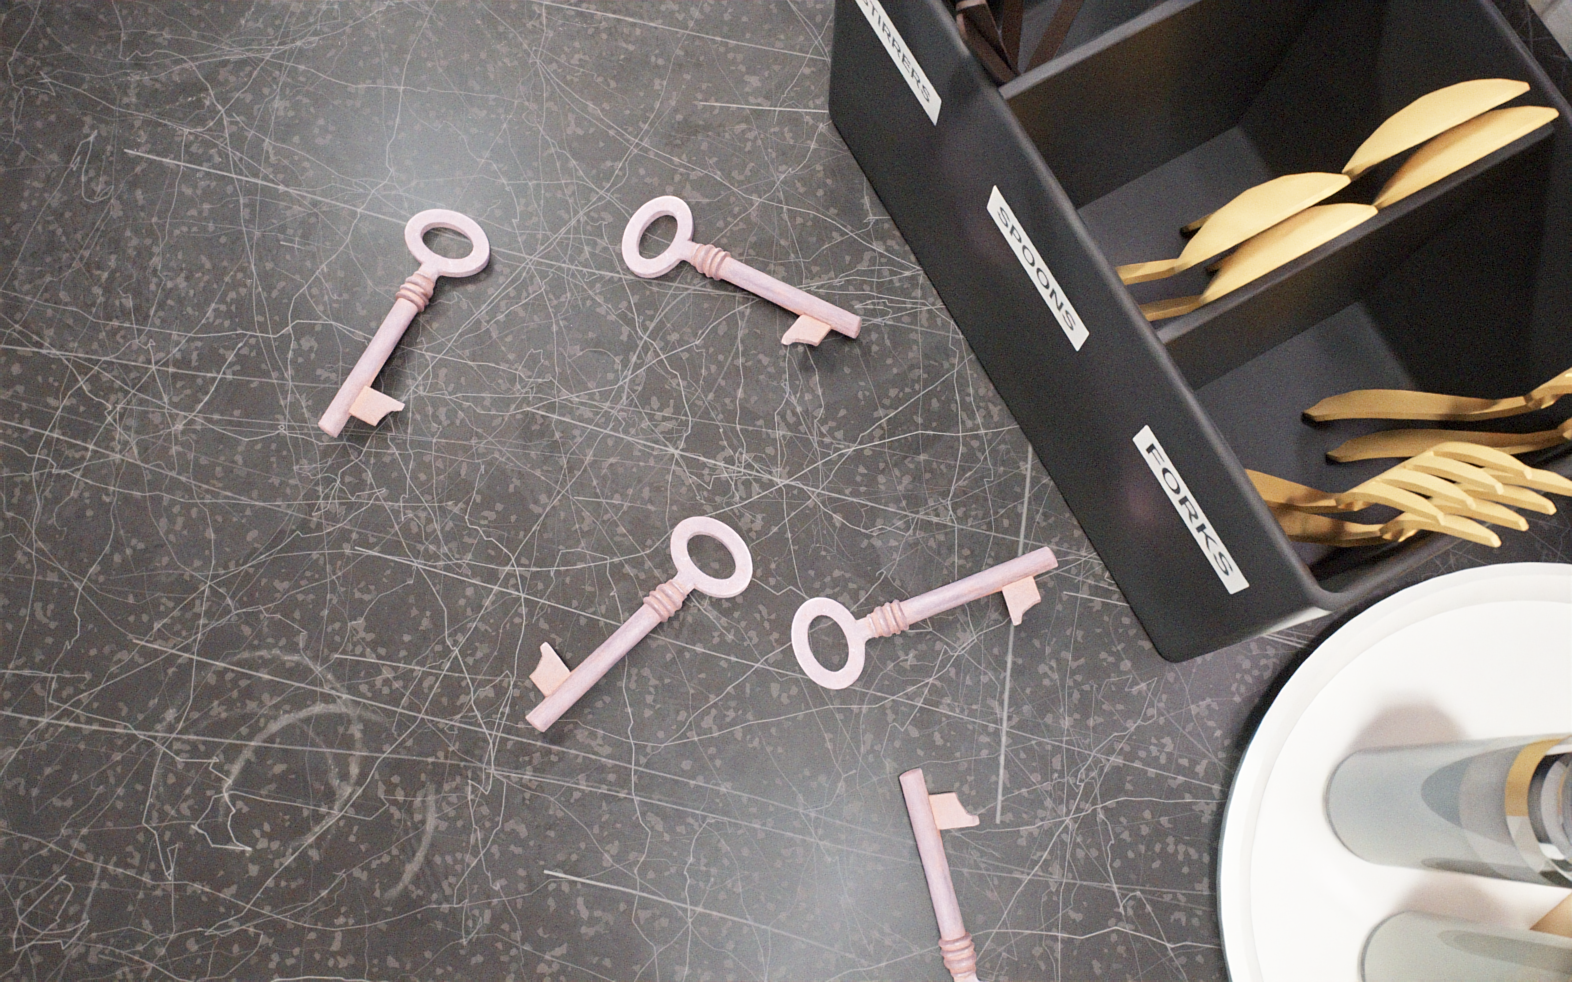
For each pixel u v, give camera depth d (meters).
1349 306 0.452
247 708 0.425
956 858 0.417
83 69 0.473
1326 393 0.446
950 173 0.384
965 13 0.288
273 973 0.408
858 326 0.440
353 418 0.446
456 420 0.446
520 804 0.419
